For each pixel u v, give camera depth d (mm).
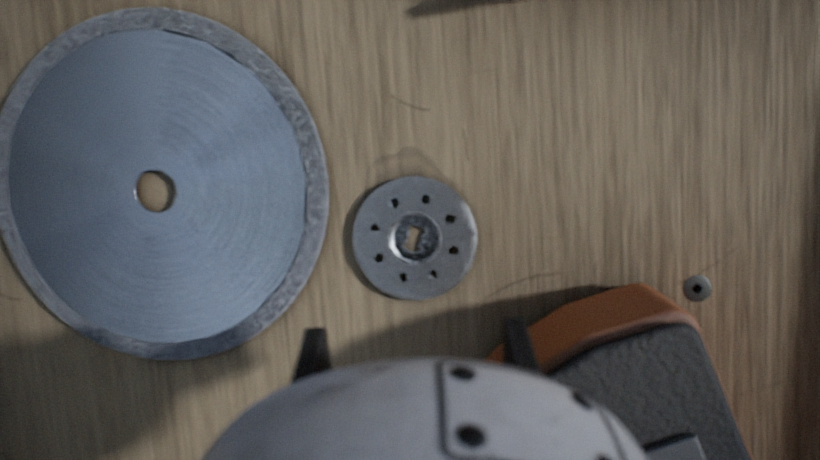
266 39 162
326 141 164
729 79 151
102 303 175
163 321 174
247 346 175
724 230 156
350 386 77
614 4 151
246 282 169
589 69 154
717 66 151
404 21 157
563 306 156
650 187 157
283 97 160
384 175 164
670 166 156
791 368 160
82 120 168
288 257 167
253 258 168
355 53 160
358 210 166
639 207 158
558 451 67
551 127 157
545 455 66
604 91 155
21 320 182
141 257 172
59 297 176
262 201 166
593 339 129
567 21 153
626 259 160
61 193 171
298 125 161
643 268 160
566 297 163
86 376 182
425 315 168
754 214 155
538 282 164
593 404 82
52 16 167
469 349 168
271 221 166
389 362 82
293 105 161
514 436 68
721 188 155
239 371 176
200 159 166
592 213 159
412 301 168
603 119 156
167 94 164
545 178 159
